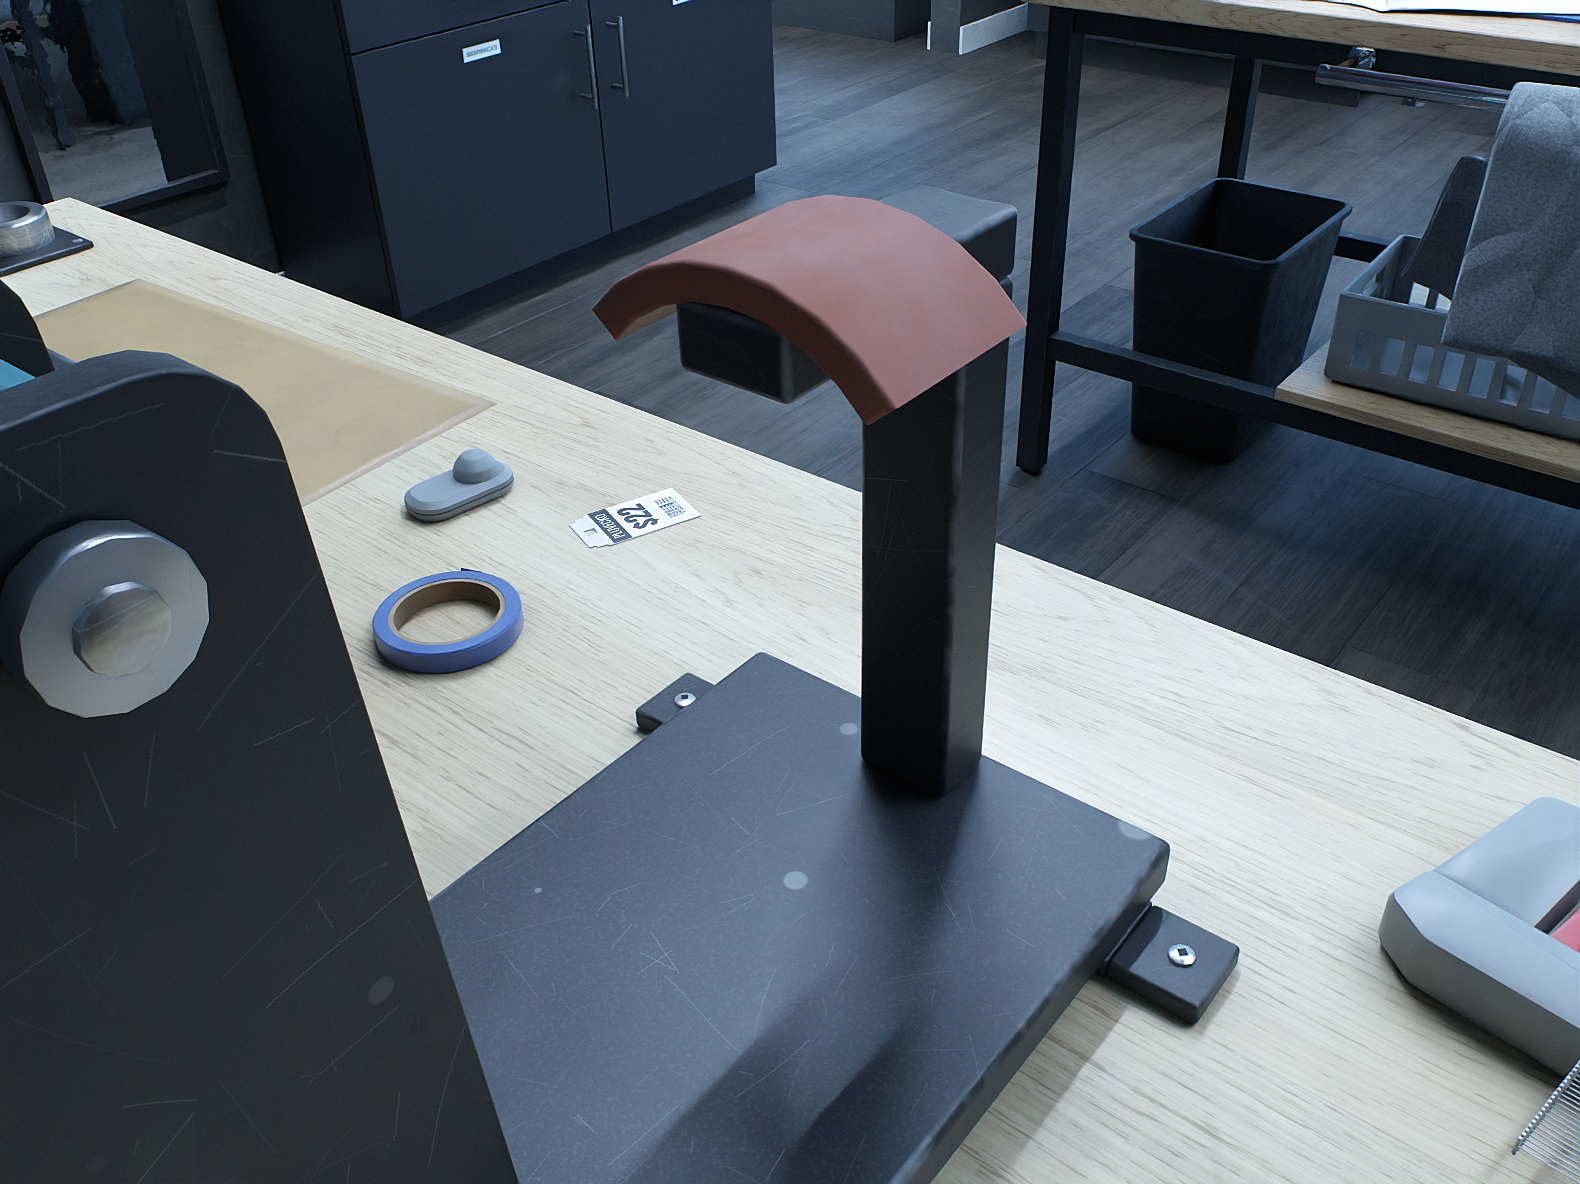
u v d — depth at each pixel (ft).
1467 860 1.682
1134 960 1.626
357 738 0.823
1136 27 6.302
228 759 0.754
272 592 0.739
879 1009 1.490
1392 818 1.853
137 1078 0.779
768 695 1.937
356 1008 0.902
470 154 9.192
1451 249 5.692
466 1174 1.064
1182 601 6.800
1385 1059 1.543
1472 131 12.883
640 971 1.541
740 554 2.429
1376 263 6.718
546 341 9.534
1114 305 9.786
